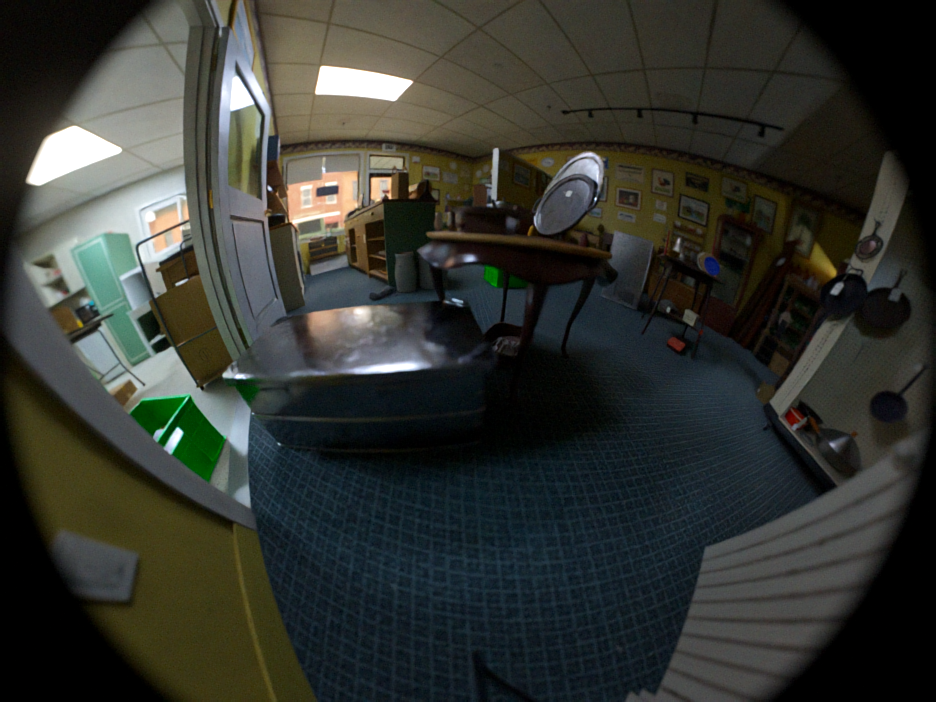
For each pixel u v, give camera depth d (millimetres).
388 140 2875
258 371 354
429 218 1967
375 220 1831
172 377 520
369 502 427
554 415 736
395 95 1330
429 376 426
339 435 506
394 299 1771
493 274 2179
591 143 2286
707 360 1057
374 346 479
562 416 729
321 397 420
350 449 551
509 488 498
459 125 2506
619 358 1076
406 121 2179
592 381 902
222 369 696
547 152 3045
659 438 569
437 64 819
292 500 355
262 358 401
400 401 469
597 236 2918
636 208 2391
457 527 397
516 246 495
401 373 413
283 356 418
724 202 1017
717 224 1288
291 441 496
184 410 238
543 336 1269
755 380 724
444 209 4829
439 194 4483
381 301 1730
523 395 831
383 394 445
